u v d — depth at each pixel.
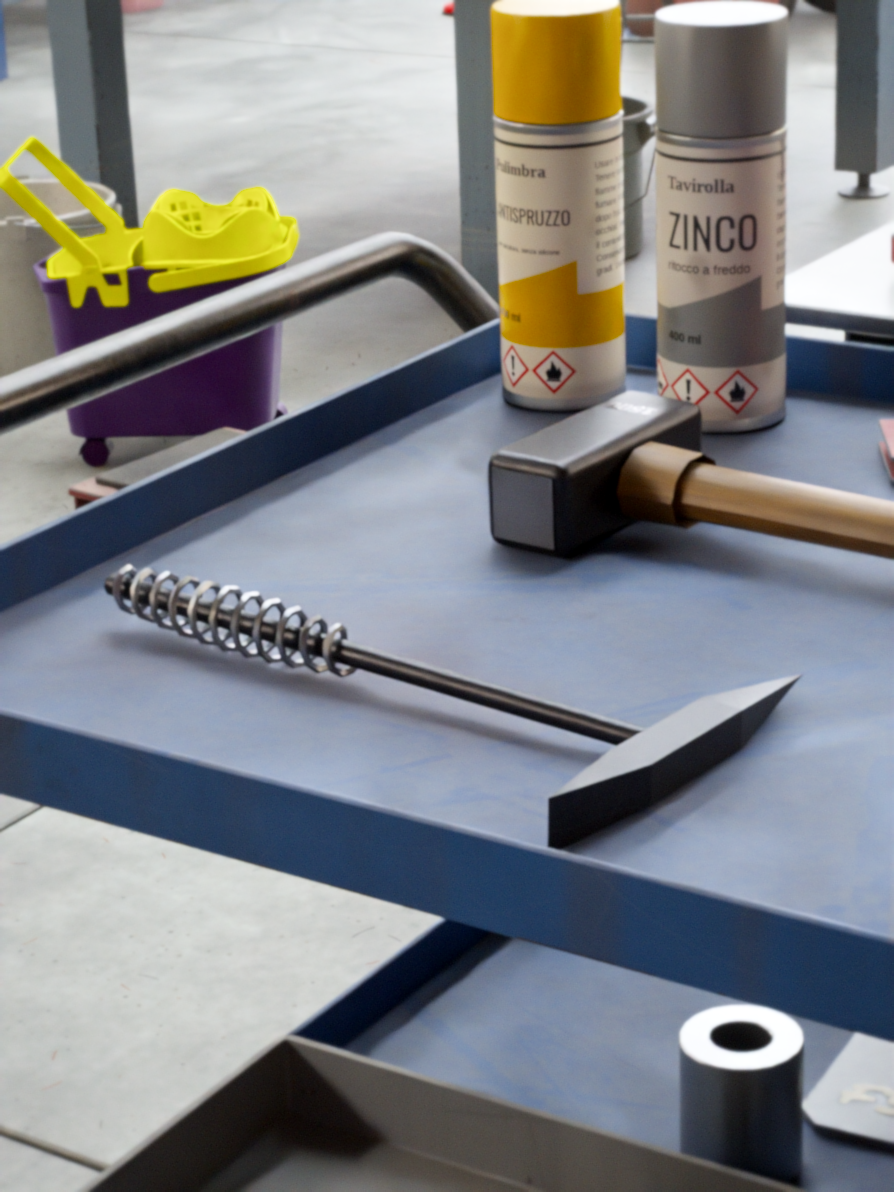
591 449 1.189
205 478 1.255
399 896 0.901
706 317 1.323
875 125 5.116
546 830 0.940
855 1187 1.301
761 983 0.829
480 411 1.396
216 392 3.767
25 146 3.789
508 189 1.358
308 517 1.253
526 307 1.373
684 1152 1.313
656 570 1.172
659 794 0.955
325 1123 1.367
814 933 0.812
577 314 1.368
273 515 1.257
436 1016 1.467
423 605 1.143
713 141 1.290
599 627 1.113
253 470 1.286
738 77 1.280
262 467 1.291
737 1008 1.324
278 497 1.281
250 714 1.043
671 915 0.840
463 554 1.199
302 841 0.918
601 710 1.034
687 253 1.316
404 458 1.328
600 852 0.922
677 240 1.318
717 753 0.983
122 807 0.962
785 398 1.397
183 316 1.334
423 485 1.289
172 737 1.025
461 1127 1.318
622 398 1.256
